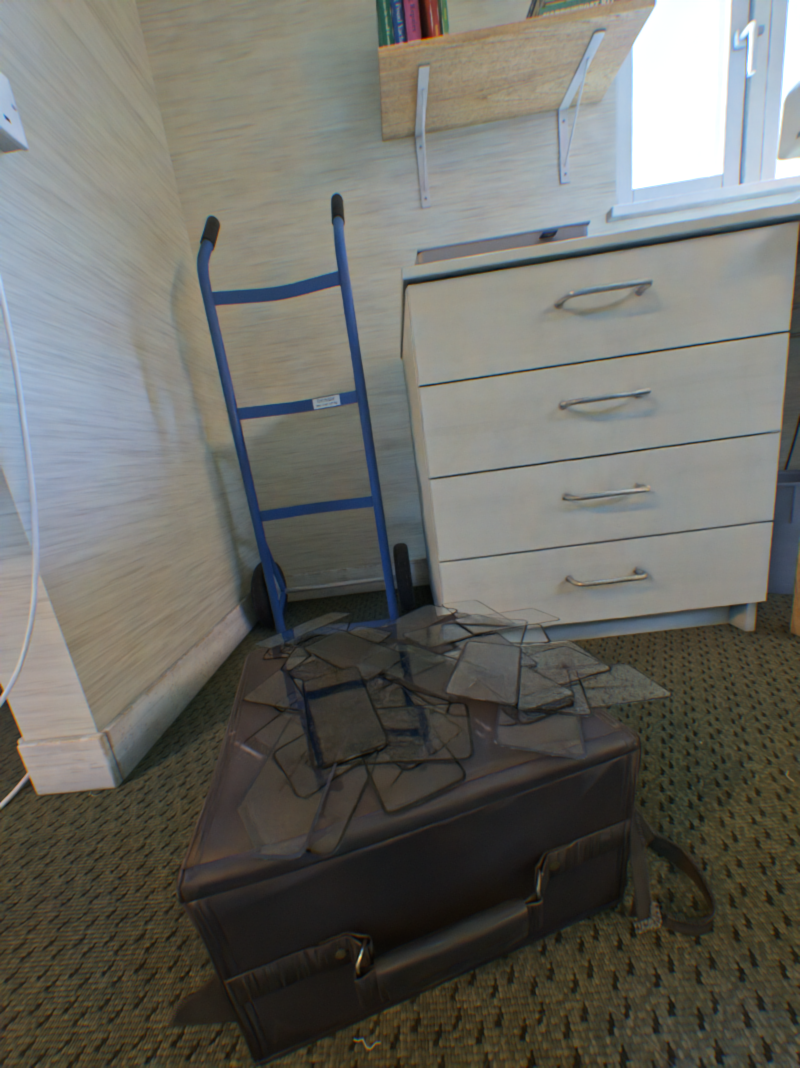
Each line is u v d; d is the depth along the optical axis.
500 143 1.015
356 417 1.183
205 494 0.989
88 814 0.546
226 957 0.251
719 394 0.647
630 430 0.663
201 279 0.855
